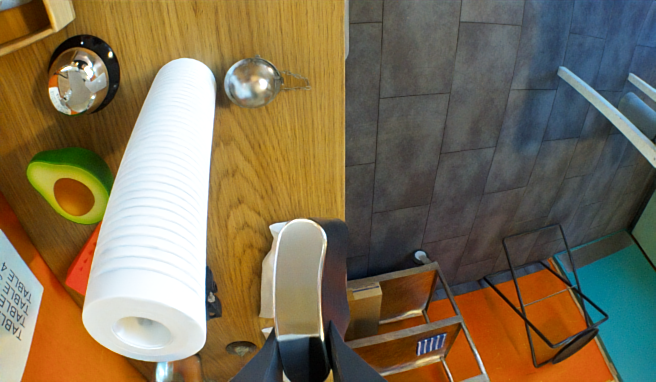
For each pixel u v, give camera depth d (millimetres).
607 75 1541
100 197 335
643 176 2254
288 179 433
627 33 1379
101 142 347
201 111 269
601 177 2091
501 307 2317
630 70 1542
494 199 1960
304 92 367
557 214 2218
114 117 334
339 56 349
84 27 265
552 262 2542
